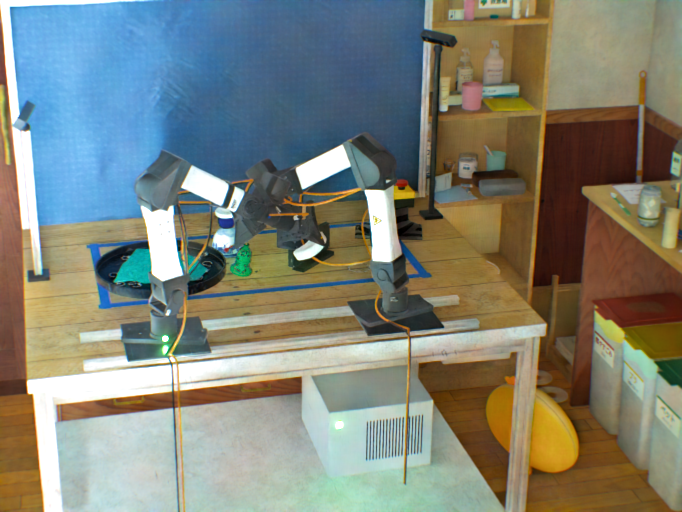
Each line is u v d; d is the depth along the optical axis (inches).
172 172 104.36
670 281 167.45
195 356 109.52
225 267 127.75
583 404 171.99
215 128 141.98
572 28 172.12
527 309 120.49
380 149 112.75
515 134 171.40
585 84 175.89
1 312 173.08
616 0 172.03
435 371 173.07
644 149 179.65
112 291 123.14
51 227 140.44
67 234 138.41
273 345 111.12
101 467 139.19
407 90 146.41
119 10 134.03
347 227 141.40
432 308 117.51
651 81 176.53
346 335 112.80
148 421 149.02
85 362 107.42
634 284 166.28
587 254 162.74
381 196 111.98
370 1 141.05
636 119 179.59
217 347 110.27
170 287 108.42
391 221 113.23
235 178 144.96
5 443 160.97
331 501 133.21
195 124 141.17
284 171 118.70
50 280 126.07
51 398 107.27
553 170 179.65
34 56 133.52
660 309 161.80
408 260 132.10
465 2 154.18
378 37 142.95
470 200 164.27
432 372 172.89
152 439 145.06
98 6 133.28
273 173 118.22
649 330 155.71
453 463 140.73
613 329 159.21
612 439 163.55
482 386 177.11
